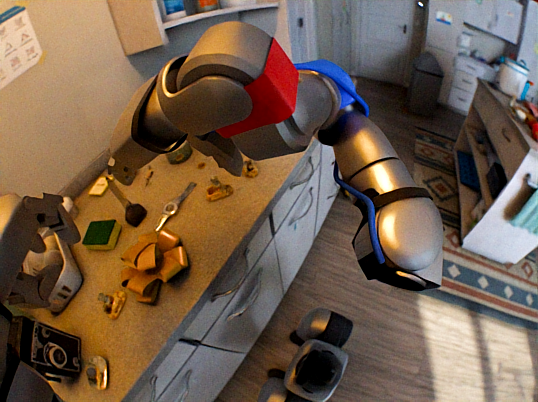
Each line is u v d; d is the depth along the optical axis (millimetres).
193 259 408
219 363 627
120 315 335
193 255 414
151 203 528
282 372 893
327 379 287
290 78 120
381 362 845
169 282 379
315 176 836
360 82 3159
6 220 81
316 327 472
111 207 542
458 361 696
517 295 768
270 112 116
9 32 211
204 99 105
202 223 465
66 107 488
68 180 574
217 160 203
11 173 378
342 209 1549
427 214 152
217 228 452
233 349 701
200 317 422
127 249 440
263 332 1070
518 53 1125
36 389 54
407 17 2152
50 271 143
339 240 1389
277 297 985
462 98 2143
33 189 461
